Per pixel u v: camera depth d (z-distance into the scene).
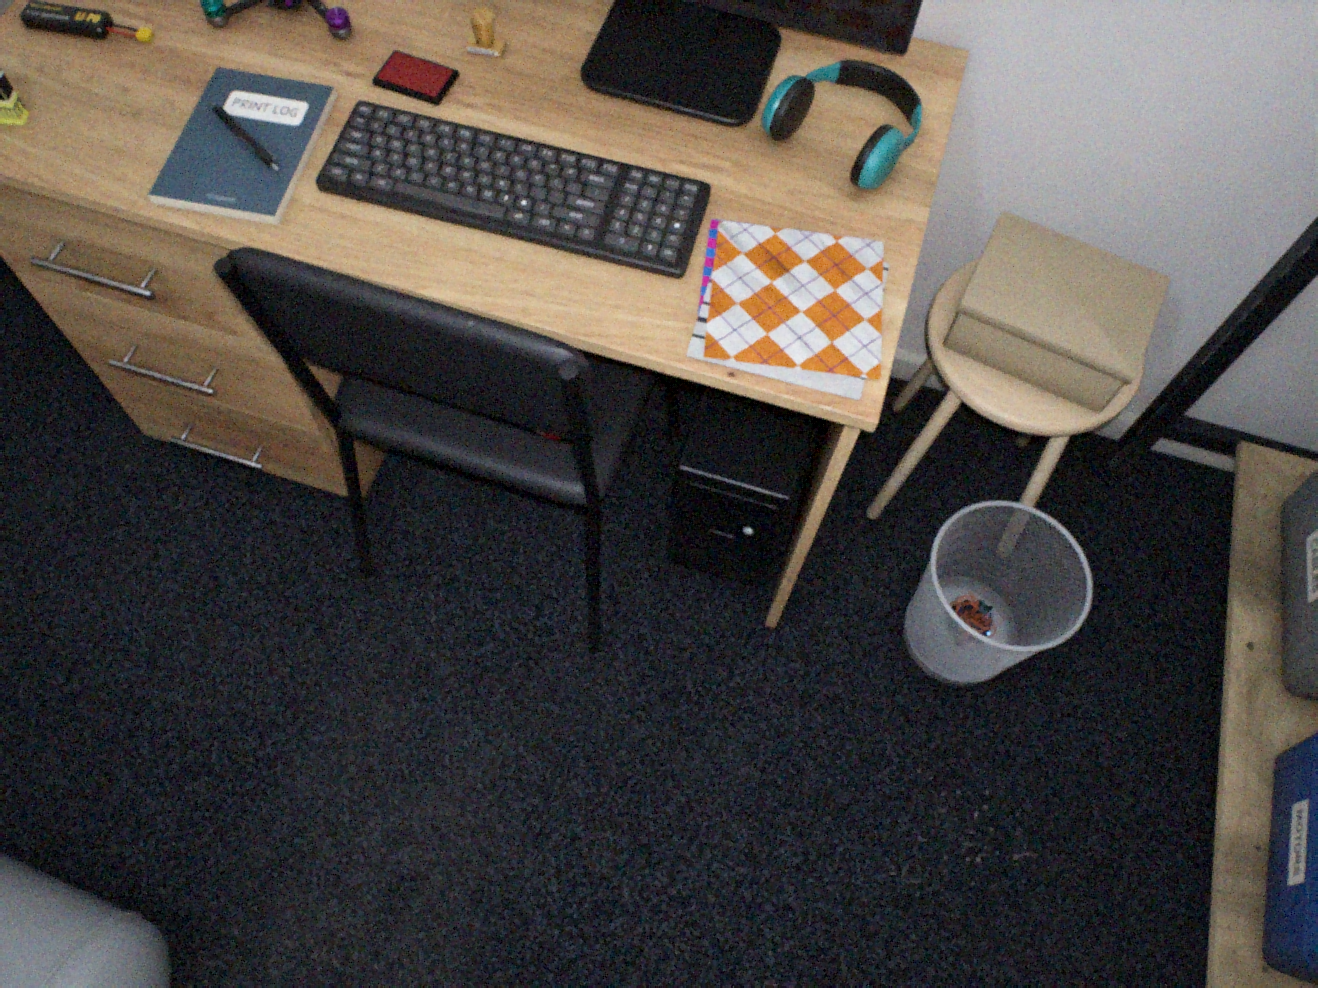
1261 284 1.474
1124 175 1.463
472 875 1.553
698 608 1.765
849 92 1.302
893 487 1.757
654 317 1.129
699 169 1.231
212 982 1.472
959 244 1.670
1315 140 1.330
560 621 1.742
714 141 1.252
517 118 1.254
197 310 1.354
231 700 1.655
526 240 1.163
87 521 1.783
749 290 1.147
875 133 1.170
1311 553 1.540
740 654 1.731
